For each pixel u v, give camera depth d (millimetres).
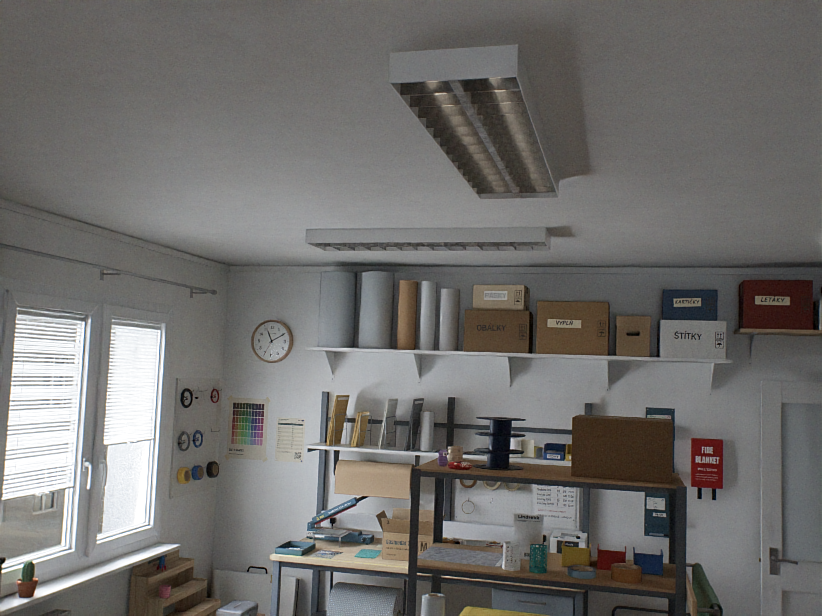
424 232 4052
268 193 3390
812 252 4354
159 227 4331
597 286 5190
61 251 4110
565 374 5192
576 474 3065
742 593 4830
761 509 4697
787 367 4875
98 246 4396
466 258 5044
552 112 2228
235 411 5732
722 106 2132
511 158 2476
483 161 2587
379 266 5563
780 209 3336
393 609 4728
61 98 2269
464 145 2335
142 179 3222
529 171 2636
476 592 5213
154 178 3197
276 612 4778
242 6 1648
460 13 1642
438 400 5381
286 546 4984
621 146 2525
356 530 5443
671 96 2072
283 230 4277
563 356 4910
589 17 1639
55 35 1833
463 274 5413
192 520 5407
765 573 4660
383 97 2157
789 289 4653
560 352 4922
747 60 1827
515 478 3048
